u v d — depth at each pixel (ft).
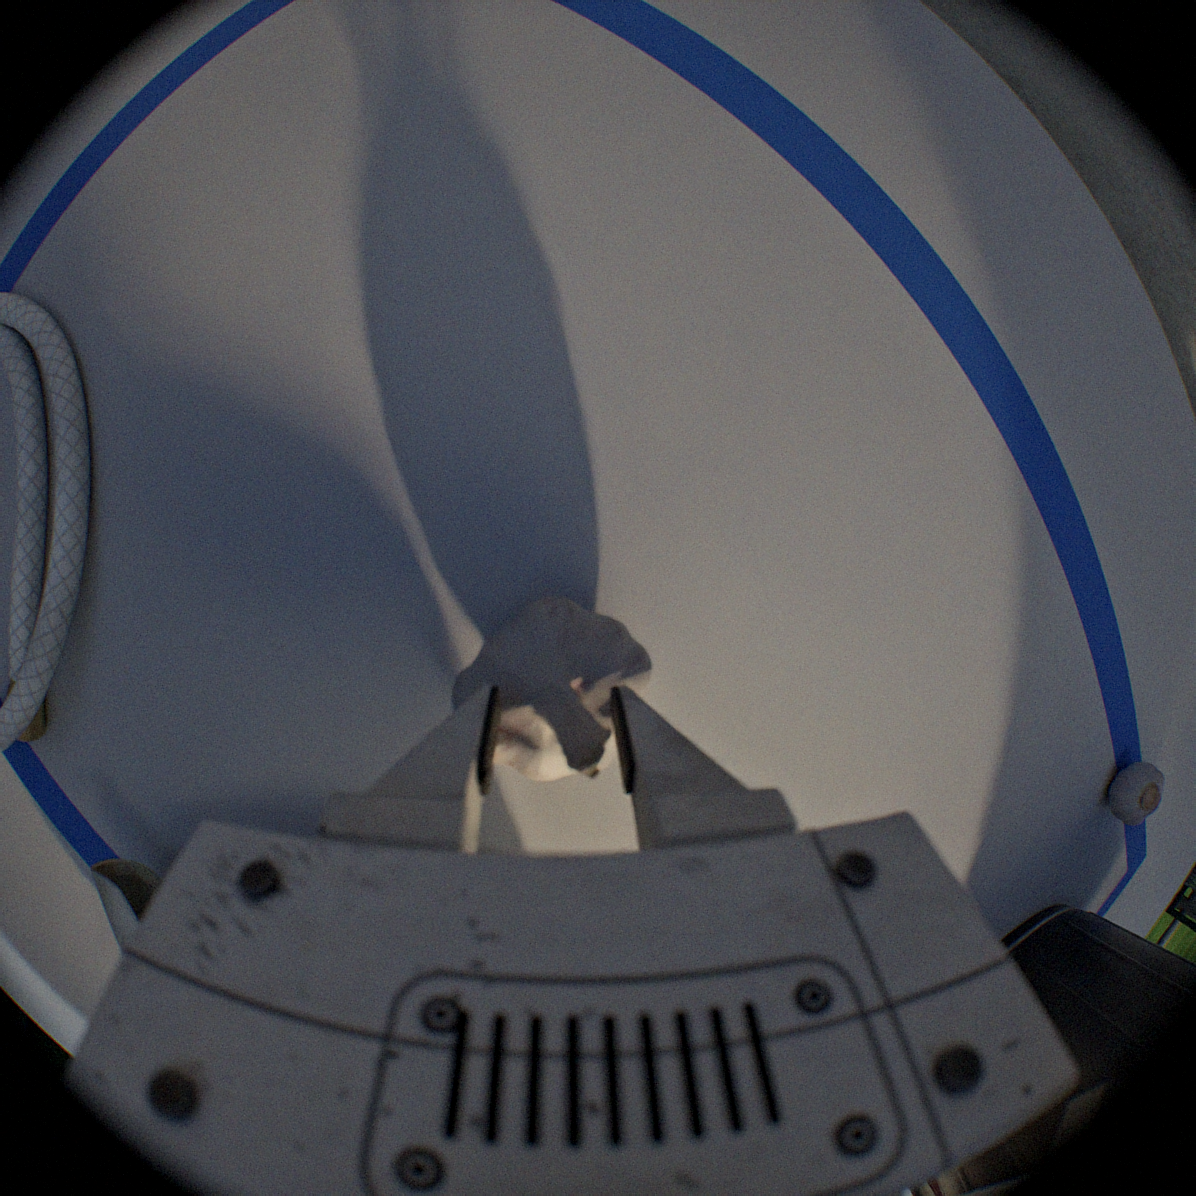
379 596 0.537
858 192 0.519
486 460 0.529
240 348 0.471
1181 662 0.774
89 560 0.477
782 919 0.170
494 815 0.588
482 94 0.448
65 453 0.404
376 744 0.560
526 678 0.422
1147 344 0.622
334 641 0.537
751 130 0.491
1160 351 0.631
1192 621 0.763
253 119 0.404
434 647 0.552
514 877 0.191
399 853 0.196
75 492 0.422
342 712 0.550
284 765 0.550
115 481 0.469
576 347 0.521
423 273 0.488
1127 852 0.870
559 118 0.467
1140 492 0.662
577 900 0.182
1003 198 0.539
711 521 0.565
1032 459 0.608
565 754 0.338
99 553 0.478
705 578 0.574
